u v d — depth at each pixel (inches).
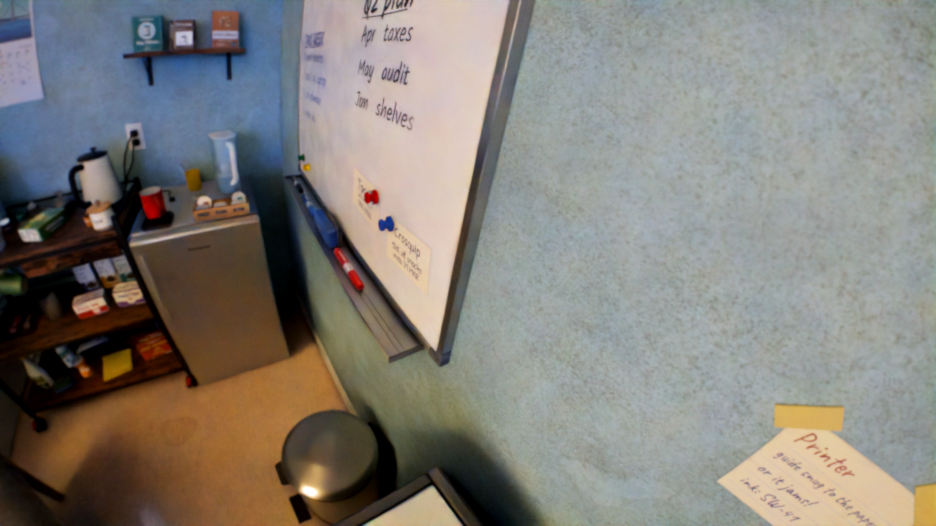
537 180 10.51
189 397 43.60
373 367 31.65
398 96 15.28
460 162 12.60
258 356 50.54
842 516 3.97
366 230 22.51
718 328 6.81
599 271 9.40
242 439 41.31
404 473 34.78
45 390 27.56
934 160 2.49
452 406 19.29
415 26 12.89
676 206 7.17
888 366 3.57
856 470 3.90
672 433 8.17
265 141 50.64
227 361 46.45
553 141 9.63
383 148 17.73
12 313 24.49
